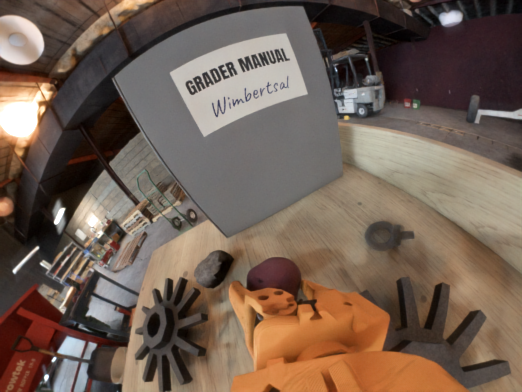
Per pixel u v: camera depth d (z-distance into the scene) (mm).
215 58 92
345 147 243
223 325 113
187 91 103
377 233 133
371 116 3215
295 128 166
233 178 176
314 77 132
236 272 169
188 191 163
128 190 3191
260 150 168
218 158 156
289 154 184
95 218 2895
